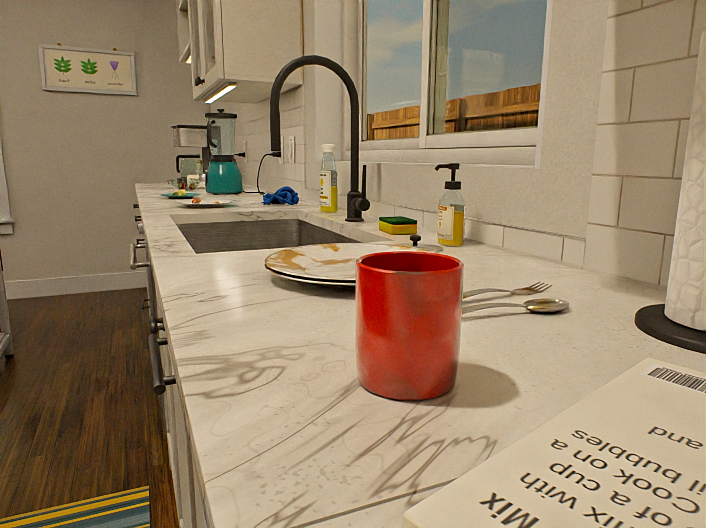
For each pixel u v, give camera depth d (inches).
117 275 164.80
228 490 10.61
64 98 150.43
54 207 154.60
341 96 76.60
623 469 7.83
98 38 151.10
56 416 84.96
